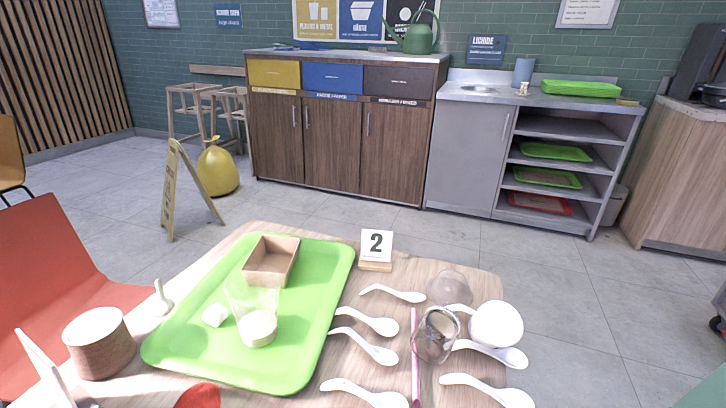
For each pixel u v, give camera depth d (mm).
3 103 3031
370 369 570
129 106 4136
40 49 3215
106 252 2073
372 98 2410
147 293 1121
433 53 2697
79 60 3538
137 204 2637
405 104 2345
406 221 2485
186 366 544
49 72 3312
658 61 2236
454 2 2508
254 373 551
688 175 1935
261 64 2618
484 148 2274
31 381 840
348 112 2518
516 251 2170
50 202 1008
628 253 2175
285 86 2623
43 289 991
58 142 3489
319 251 861
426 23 2625
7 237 914
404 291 743
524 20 2402
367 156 2609
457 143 2324
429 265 828
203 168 2656
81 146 3715
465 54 2620
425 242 2242
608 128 2255
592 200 2167
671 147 2018
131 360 577
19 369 870
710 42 1922
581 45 2345
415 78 2257
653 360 1459
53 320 990
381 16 2529
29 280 959
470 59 2610
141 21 3569
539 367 1417
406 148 2471
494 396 517
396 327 639
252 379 527
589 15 2265
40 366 443
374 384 546
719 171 1878
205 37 3373
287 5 2955
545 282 1904
